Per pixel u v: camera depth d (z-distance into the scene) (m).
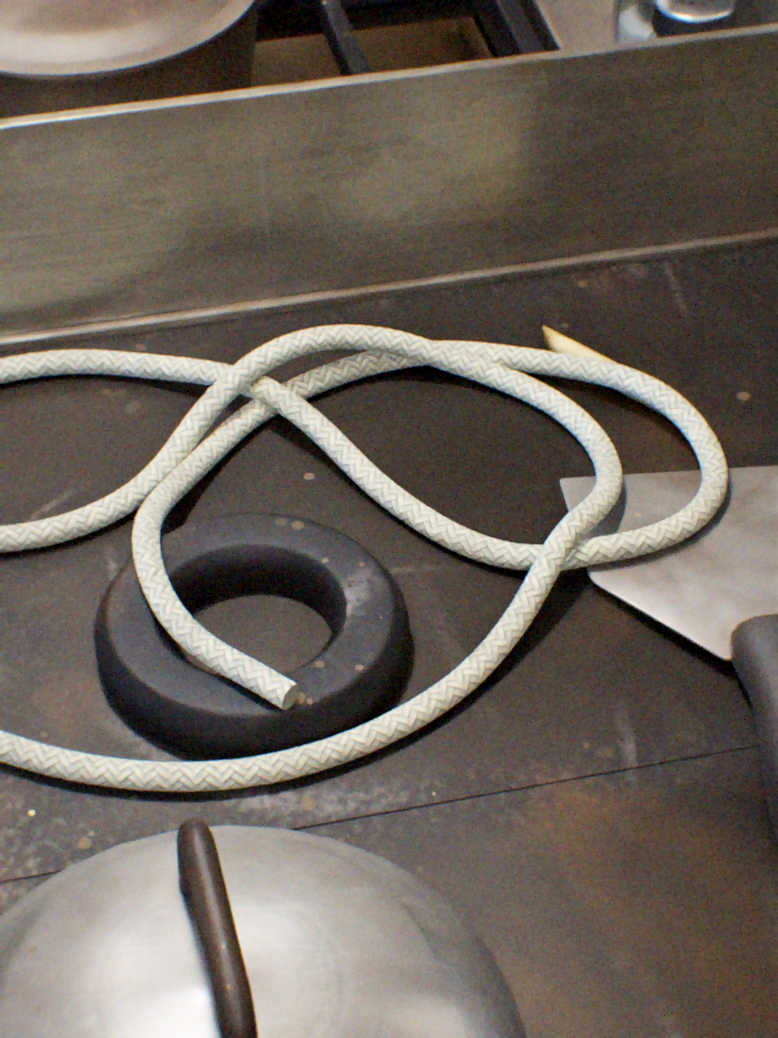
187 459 0.965
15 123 0.969
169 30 1.085
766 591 0.919
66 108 1.077
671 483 0.972
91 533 0.951
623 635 0.911
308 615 0.917
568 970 0.794
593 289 1.073
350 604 0.893
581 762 0.863
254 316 1.056
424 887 0.757
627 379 1.000
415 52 1.414
